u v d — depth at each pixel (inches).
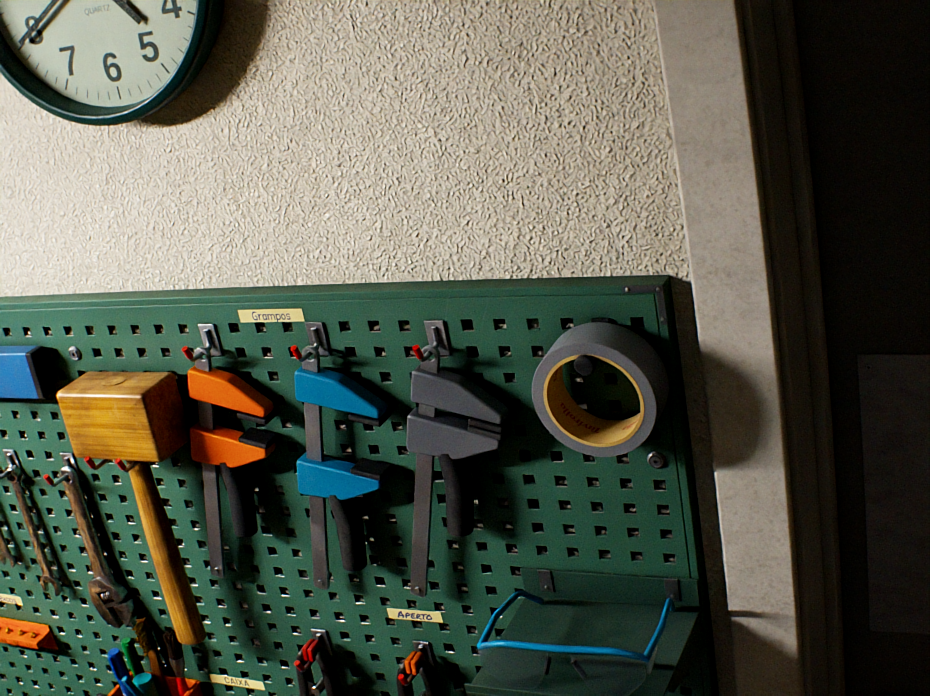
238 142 44.21
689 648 42.74
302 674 52.00
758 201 37.18
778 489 41.14
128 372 49.30
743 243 37.94
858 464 44.89
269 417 46.88
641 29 36.82
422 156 41.60
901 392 42.97
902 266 41.08
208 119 44.28
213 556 51.40
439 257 43.05
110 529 54.73
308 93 42.23
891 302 41.78
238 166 44.66
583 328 40.17
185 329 49.00
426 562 46.91
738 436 40.88
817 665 45.64
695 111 36.72
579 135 39.11
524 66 38.80
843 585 47.33
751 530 42.23
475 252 42.41
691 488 42.43
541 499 44.71
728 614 44.79
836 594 46.26
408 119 41.20
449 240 42.60
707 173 37.42
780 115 38.71
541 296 41.17
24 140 48.13
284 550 50.90
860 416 44.06
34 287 51.36
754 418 40.37
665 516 42.97
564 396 41.76
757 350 39.29
